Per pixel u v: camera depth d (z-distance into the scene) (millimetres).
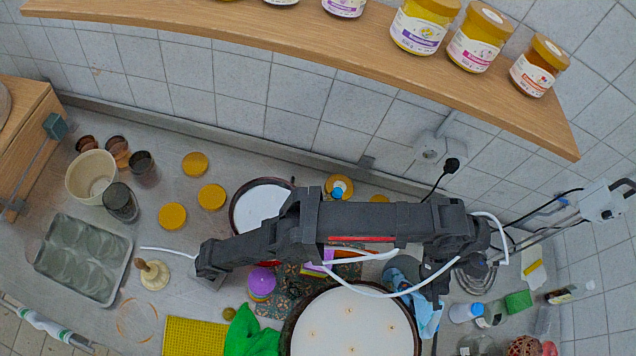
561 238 1026
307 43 385
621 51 412
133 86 804
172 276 724
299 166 968
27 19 584
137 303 666
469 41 396
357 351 636
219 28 369
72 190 685
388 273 824
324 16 430
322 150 924
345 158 937
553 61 382
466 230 425
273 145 913
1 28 608
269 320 727
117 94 844
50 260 641
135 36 641
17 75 804
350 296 697
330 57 384
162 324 658
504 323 839
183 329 661
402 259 840
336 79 686
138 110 874
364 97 717
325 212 435
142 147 881
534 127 420
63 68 758
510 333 824
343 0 399
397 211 437
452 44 426
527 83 437
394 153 873
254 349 648
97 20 362
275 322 727
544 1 403
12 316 1098
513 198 939
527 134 416
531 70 419
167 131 929
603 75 474
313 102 762
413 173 936
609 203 442
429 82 401
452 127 737
